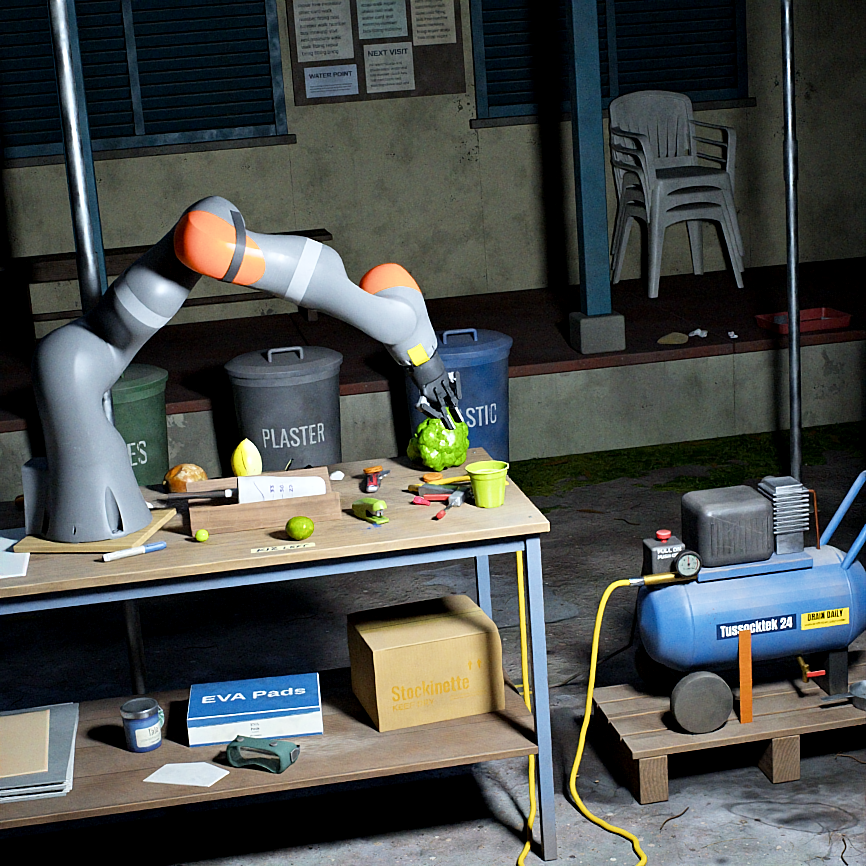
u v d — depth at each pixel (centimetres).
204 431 652.6
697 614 372.3
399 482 366.5
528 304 815.1
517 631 487.5
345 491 362.4
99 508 331.5
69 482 331.3
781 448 669.6
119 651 494.5
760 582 377.0
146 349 768.4
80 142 366.3
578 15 650.3
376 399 662.2
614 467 659.1
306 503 339.1
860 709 382.1
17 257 804.8
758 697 394.2
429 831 368.1
